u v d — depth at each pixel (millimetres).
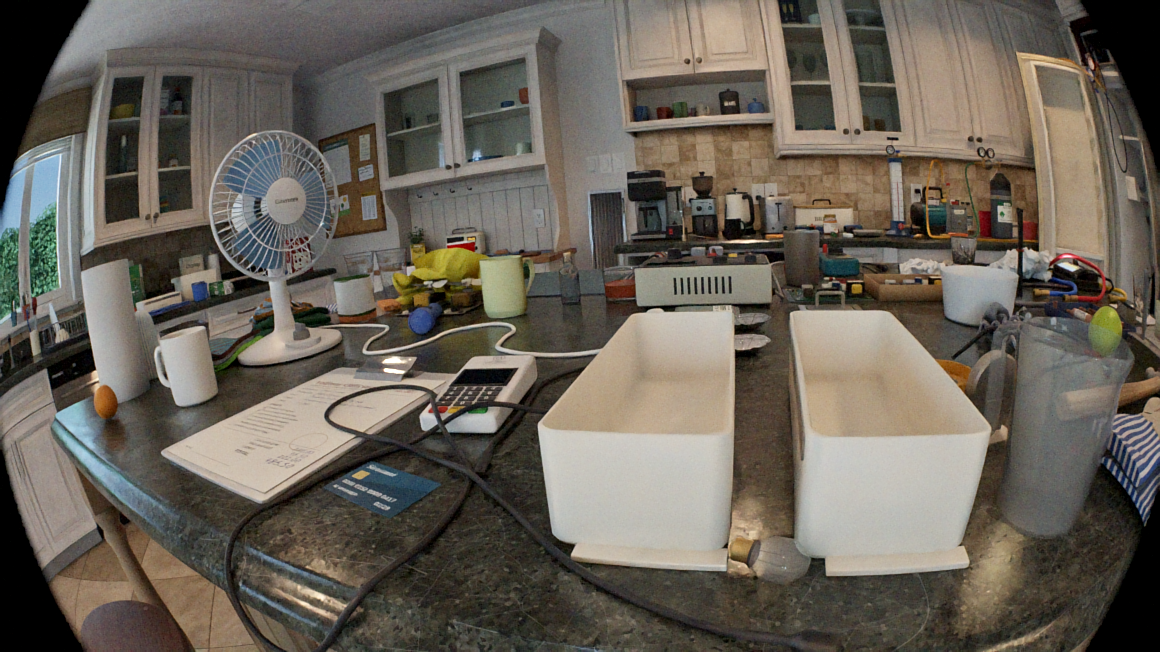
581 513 276
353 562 272
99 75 1438
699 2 2317
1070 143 1418
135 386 614
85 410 546
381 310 1185
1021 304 670
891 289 822
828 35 2122
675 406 473
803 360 492
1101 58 968
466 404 465
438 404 470
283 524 308
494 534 302
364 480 373
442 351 756
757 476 340
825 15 2095
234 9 1792
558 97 2948
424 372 643
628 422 448
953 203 2088
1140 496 132
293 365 745
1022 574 173
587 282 1293
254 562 271
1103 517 167
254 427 476
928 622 174
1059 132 1455
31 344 1272
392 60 3185
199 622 1135
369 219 3528
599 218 3038
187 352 554
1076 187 1463
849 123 2230
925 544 217
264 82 2718
